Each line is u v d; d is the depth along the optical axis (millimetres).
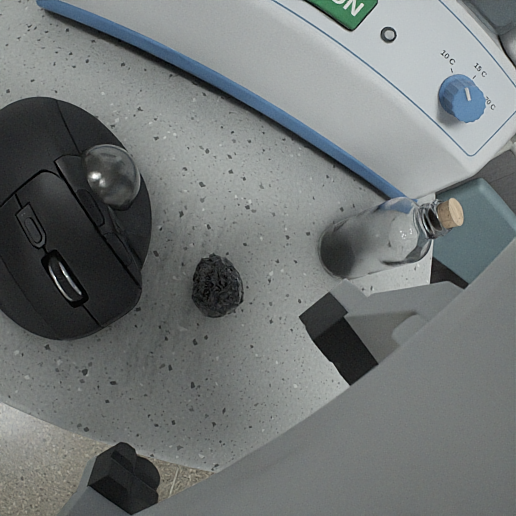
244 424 210
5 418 803
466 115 185
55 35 203
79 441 887
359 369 81
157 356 197
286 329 237
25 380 161
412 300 63
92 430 171
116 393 182
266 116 268
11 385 156
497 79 181
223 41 198
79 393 172
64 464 847
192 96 242
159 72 234
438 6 157
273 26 180
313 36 180
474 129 208
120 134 213
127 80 222
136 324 195
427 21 165
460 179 243
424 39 173
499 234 533
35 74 193
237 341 220
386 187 278
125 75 222
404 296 66
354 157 261
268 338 229
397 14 165
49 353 170
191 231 222
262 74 215
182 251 216
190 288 214
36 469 804
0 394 152
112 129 211
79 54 209
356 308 76
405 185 270
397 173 261
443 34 169
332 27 175
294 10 170
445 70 184
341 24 172
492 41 165
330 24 174
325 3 162
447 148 221
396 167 255
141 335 195
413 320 58
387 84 195
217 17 182
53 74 199
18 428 814
